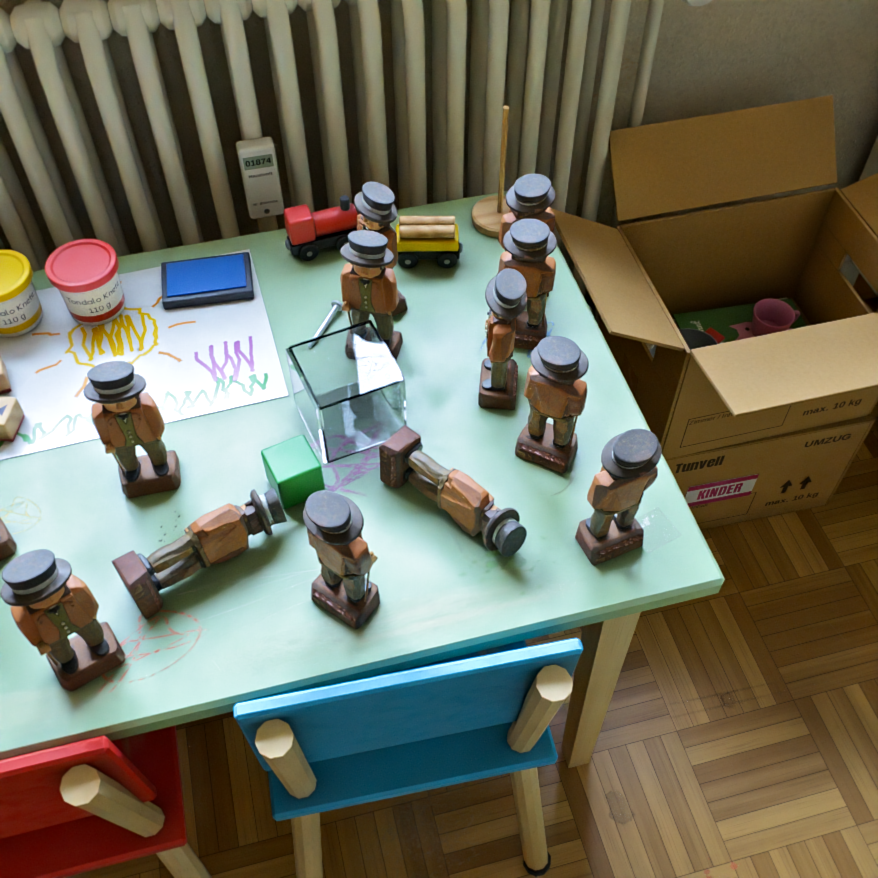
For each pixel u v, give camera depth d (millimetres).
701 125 1192
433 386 914
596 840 1145
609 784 1185
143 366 928
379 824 1157
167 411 895
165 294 972
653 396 1196
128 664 744
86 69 943
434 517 825
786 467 1318
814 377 1031
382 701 733
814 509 1427
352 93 1142
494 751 926
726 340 1307
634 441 702
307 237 996
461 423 887
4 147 1052
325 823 1158
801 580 1356
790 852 1137
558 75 1151
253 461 861
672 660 1283
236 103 1012
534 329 932
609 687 1019
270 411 896
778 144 1217
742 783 1186
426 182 1152
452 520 823
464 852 1137
